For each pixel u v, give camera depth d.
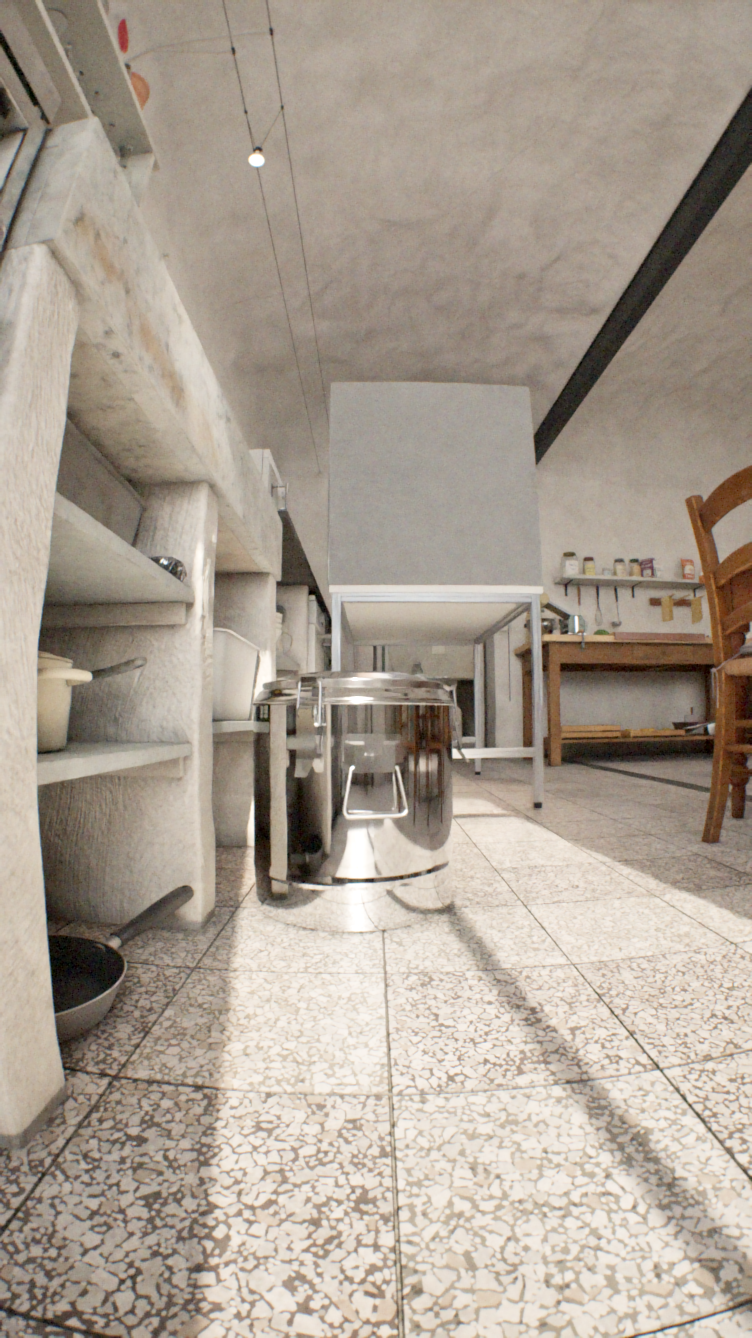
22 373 0.349
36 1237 0.233
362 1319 0.205
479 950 0.738
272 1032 0.526
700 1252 0.219
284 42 1.338
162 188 1.709
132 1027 0.513
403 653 8.543
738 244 2.138
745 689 1.548
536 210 2.180
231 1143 0.354
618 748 4.328
